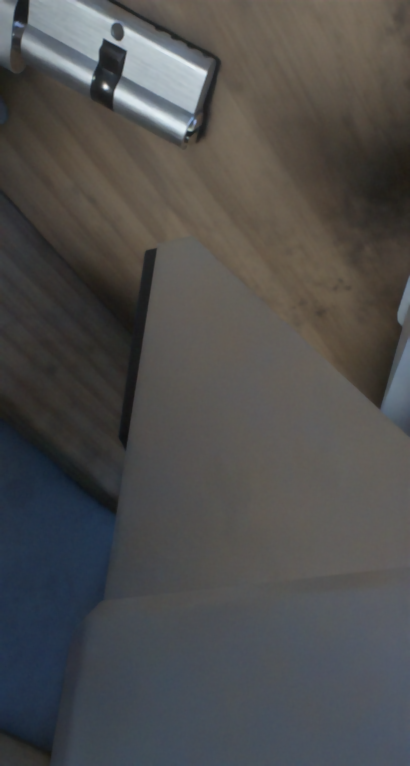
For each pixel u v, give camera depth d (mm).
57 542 297
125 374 316
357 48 163
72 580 300
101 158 235
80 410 290
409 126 173
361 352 257
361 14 156
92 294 308
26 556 283
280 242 229
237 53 178
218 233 239
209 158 213
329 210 208
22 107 233
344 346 259
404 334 172
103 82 190
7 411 266
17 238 279
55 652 286
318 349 268
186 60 178
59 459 287
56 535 298
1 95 232
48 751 275
